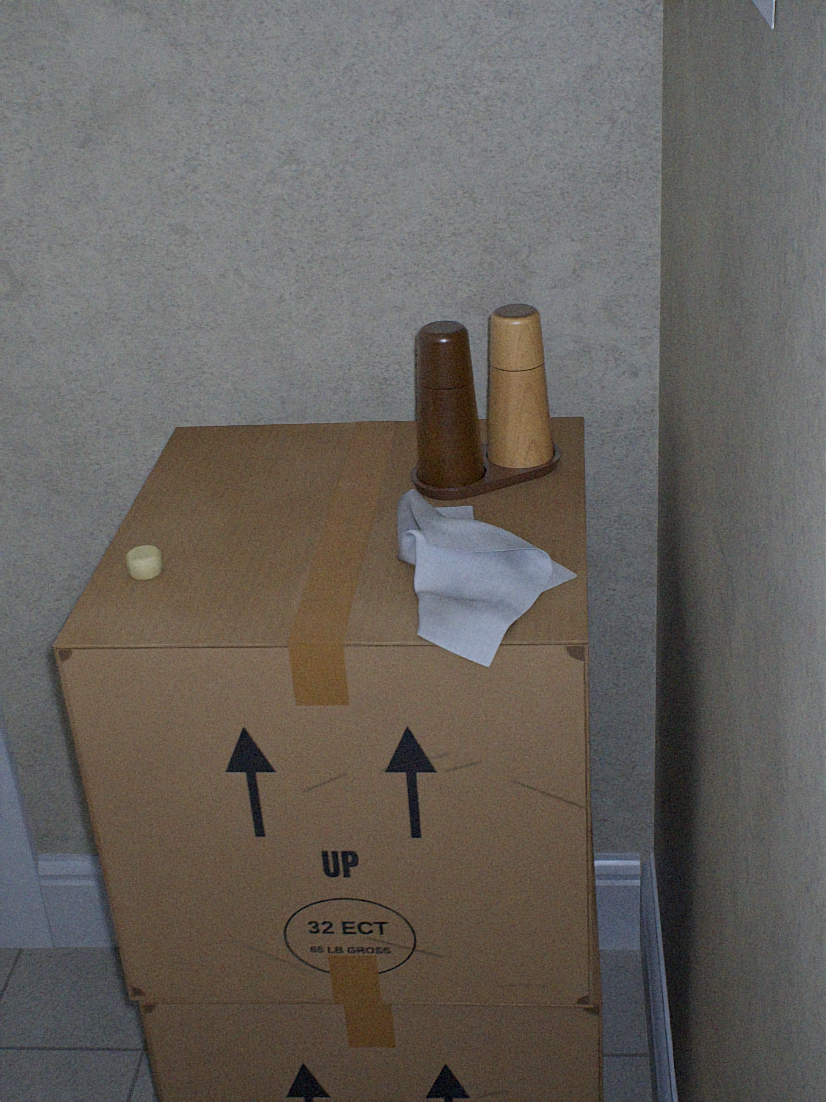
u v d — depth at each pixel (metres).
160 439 1.791
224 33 1.556
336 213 1.640
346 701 1.299
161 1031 1.519
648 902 1.973
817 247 0.646
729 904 1.068
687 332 1.312
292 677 1.292
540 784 1.324
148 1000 1.499
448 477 1.482
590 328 1.682
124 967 1.480
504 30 1.534
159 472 1.597
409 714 1.300
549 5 1.518
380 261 1.663
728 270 0.985
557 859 1.363
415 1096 1.540
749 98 0.860
